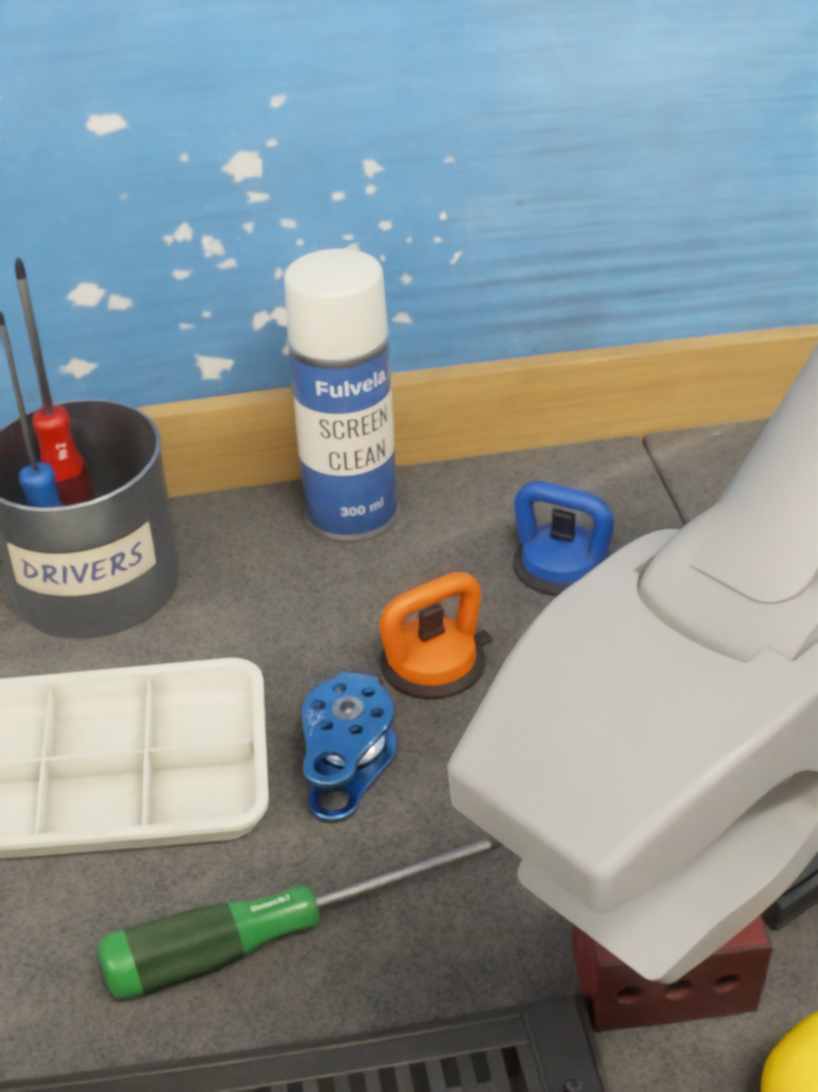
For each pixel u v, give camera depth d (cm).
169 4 76.6
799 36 83.9
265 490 93.7
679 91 85.1
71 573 80.3
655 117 86.0
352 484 86.5
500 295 92.2
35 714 78.5
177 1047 62.9
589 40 82.1
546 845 38.3
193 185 83.8
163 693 79.0
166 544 84.1
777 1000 63.5
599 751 38.9
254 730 74.7
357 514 88.0
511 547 88.5
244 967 66.2
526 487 84.4
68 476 84.1
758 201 90.8
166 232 85.4
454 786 40.8
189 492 94.4
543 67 82.8
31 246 84.3
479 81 82.7
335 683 75.5
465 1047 55.3
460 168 86.1
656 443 96.0
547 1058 59.7
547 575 84.9
